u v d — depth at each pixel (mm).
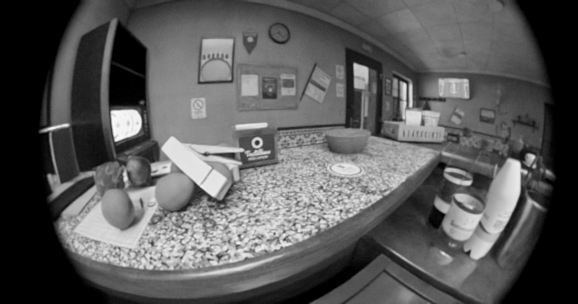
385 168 355
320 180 309
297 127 1797
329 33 1763
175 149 208
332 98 1987
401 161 398
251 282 109
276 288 275
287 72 1599
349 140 463
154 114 1015
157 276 64
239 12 1181
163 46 901
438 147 542
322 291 411
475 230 161
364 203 220
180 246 115
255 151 368
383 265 257
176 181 171
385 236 335
